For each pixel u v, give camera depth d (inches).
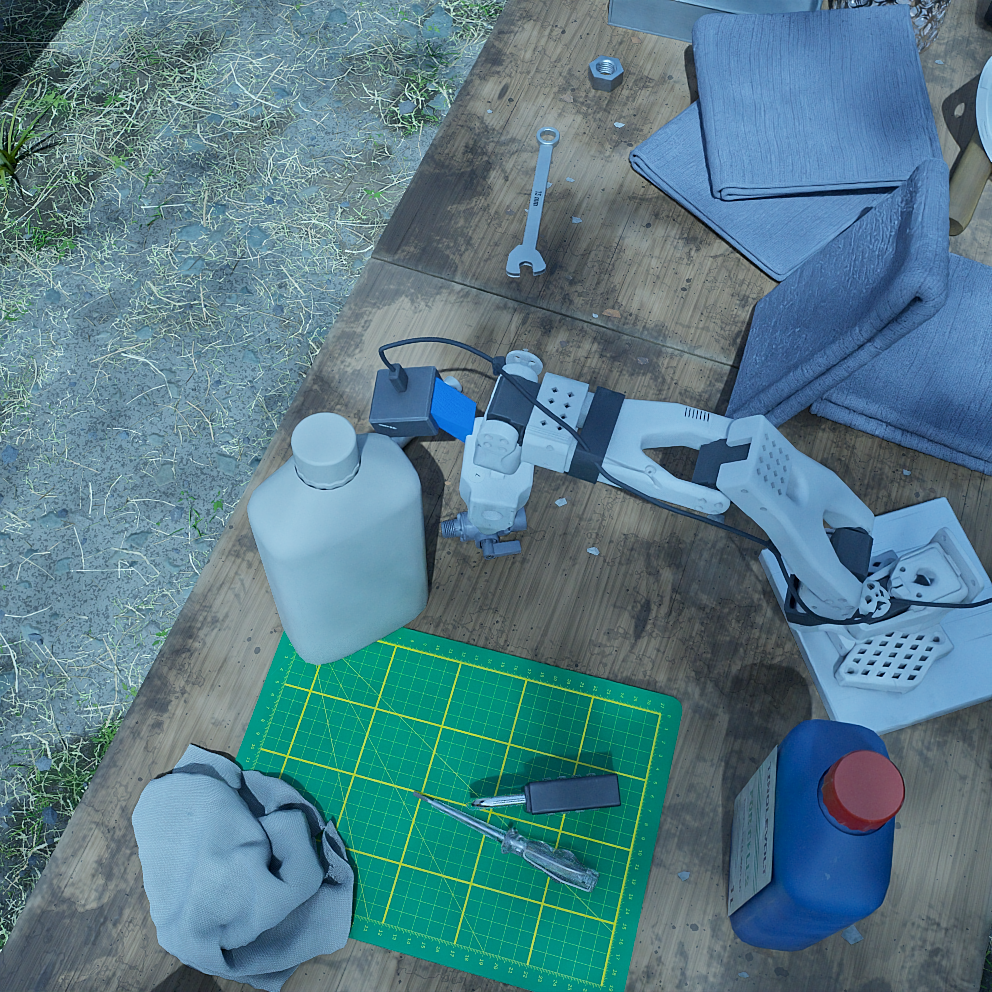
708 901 31.44
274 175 87.14
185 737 33.50
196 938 29.46
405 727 33.52
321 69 92.22
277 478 28.40
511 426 28.31
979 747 33.38
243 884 30.22
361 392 38.86
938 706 33.34
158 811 31.81
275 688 34.05
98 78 91.81
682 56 46.09
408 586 32.81
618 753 33.18
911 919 31.22
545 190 42.70
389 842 32.03
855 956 30.79
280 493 28.21
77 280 82.66
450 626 35.07
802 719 33.76
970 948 30.87
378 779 32.83
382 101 90.62
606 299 40.62
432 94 90.96
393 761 33.07
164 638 70.34
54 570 72.37
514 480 31.06
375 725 33.55
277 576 29.58
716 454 28.33
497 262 41.36
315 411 38.52
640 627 35.06
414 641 34.72
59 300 81.86
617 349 39.66
